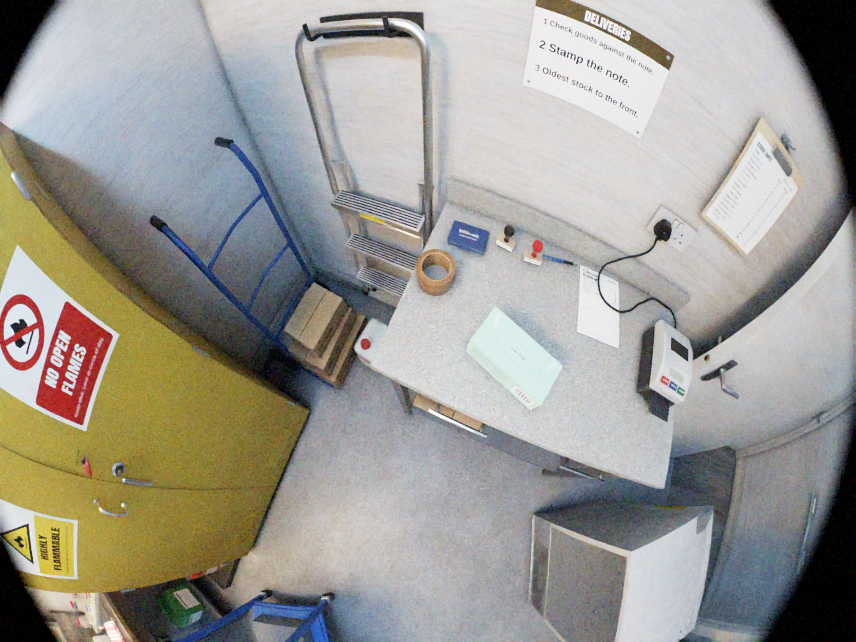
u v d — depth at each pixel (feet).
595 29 0.991
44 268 0.565
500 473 4.413
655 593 1.266
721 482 3.418
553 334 2.245
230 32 1.813
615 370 2.078
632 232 2.028
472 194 2.630
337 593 3.643
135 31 0.927
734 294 1.577
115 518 1.174
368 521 4.195
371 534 4.102
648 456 1.745
